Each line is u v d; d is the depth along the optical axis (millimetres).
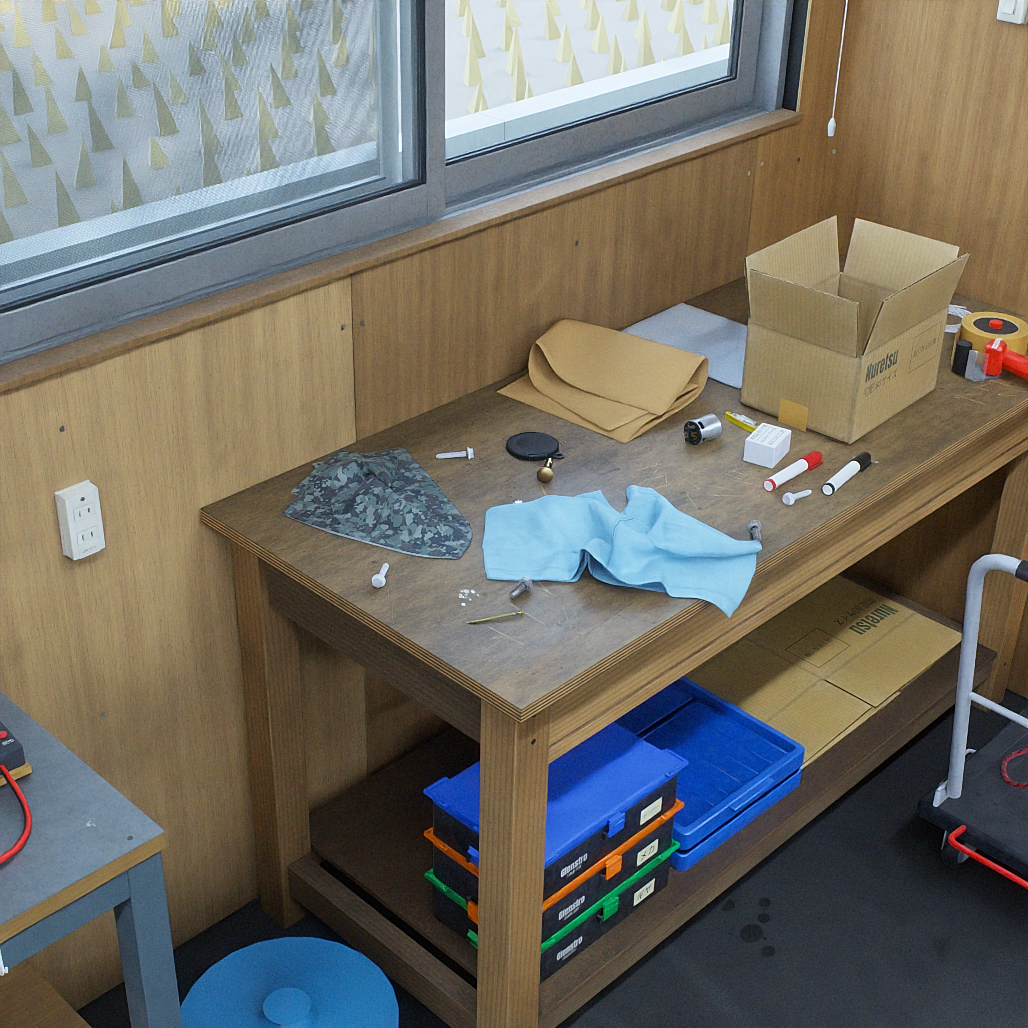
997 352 2478
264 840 2398
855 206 2881
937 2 2625
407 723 2626
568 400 2382
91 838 1549
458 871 2204
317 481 2156
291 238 2111
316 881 2373
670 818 2286
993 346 2479
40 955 2213
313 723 2451
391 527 2059
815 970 2412
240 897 2483
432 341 2318
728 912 2512
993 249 2714
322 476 2160
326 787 2534
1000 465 2574
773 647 2859
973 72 2624
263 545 2033
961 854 2582
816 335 2251
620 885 2255
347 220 2171
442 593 1947
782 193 2835
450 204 2355
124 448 1983
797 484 2198
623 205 2520
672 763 2245
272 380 2120
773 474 2220
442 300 2300
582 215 2456
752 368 2355
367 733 2558
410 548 2029
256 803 2372
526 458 2237
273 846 2383
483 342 2401
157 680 2176
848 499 2165
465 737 2652
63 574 1989
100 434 1948
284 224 2096
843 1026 2320
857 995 2371
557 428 2325
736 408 2392
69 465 1932
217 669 2252
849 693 2752
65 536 1954
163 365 1978
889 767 2825
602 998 2356
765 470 2230
